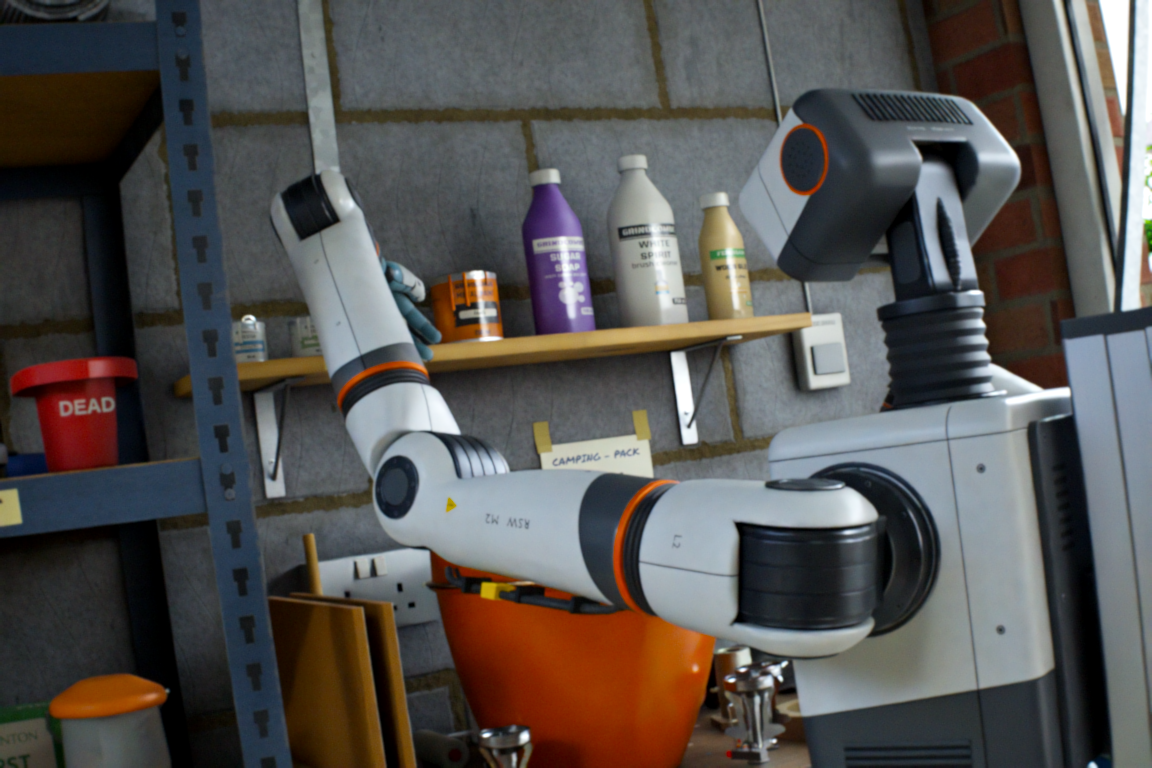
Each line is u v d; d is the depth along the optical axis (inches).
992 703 34.71
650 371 71.13
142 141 53.28
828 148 39.05
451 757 59.26
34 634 56.89
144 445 58.72
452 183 67.47
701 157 73.86
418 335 65.92
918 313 39.98
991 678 34.71
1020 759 34.33
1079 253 75.03
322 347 46.29
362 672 45.48
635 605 36.47
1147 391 35.14
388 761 47.23
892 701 36.36
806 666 37.82
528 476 39.45
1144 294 78.84
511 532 38.82
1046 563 35.12
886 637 36.40
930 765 35.80
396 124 66.52
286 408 59.46
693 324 65.06
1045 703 34.20
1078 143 74.14
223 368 43.65
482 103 68.61
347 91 65.60
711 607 33.86
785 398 74.56
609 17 72.33
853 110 39.65
